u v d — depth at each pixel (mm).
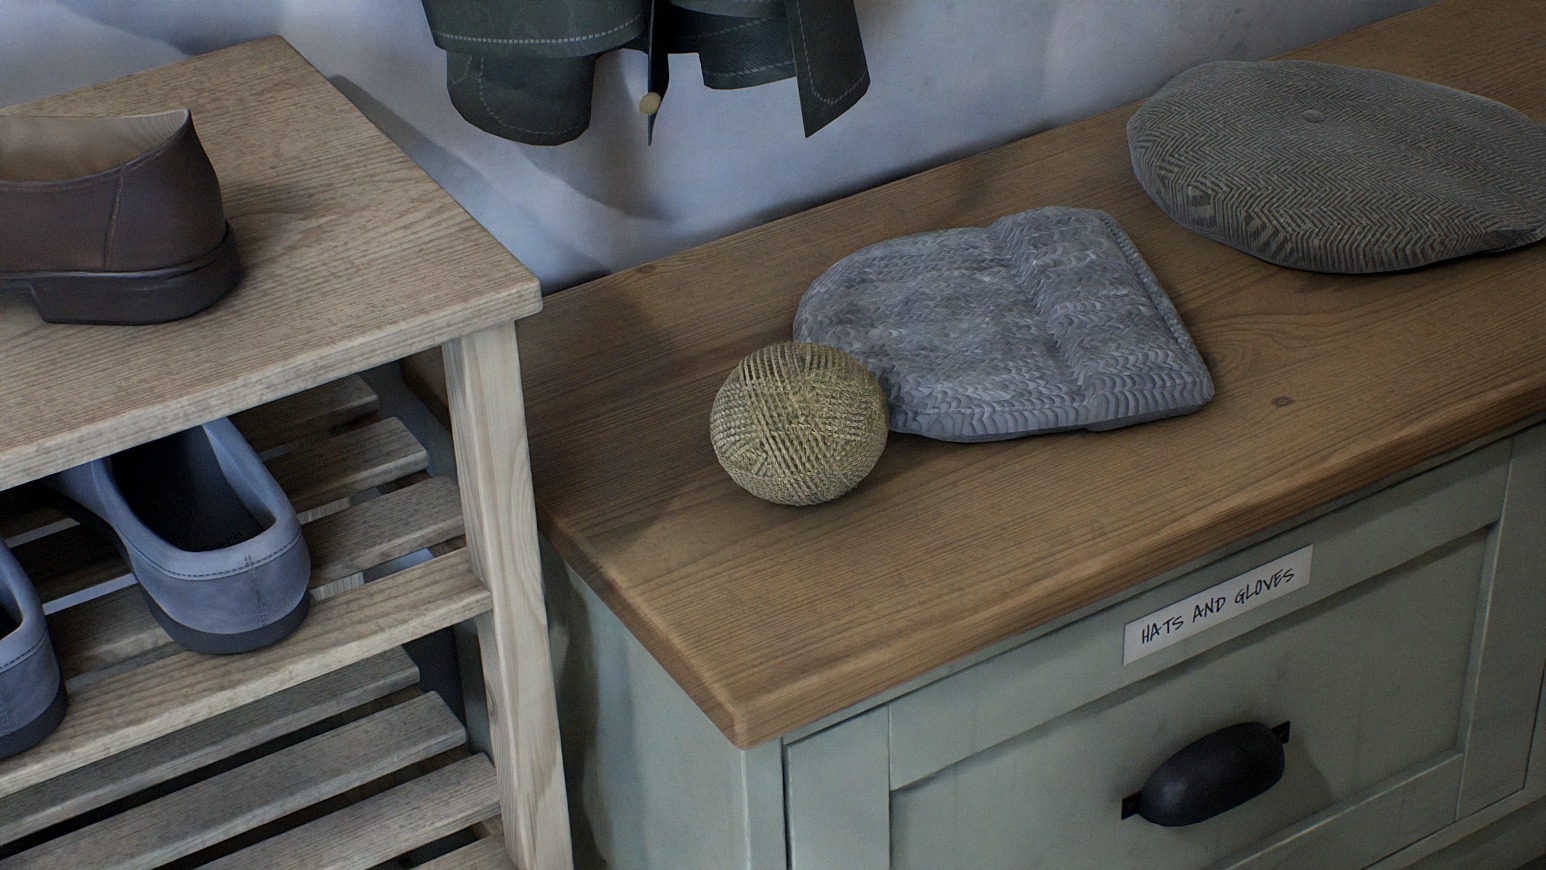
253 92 1309
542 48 1312
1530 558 1544
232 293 1144
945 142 1703
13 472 1050
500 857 1356
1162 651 1397
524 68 1400
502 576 1231
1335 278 1522
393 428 1355
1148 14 1744
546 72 1399
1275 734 1487
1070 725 1400
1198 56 1788
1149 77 1773
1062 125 1751
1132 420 1393
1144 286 1473
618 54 1532
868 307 1457
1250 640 1450
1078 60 1730
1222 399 1421
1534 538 1535
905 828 1368
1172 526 1327
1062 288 1458
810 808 1305
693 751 1318
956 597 1283
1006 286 1473
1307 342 1466
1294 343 1465
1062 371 1402
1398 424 1394
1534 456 1494
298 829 1379
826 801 1309
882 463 1382
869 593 1288
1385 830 1605
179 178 1095
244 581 1180
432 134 1491
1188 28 1770
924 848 1384
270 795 1403
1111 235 1508
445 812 1386
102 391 1081
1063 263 1478
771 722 1230
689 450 1398
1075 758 1417
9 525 1300
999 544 1318
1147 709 1430
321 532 1280
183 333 1117
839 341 1432
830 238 1583
